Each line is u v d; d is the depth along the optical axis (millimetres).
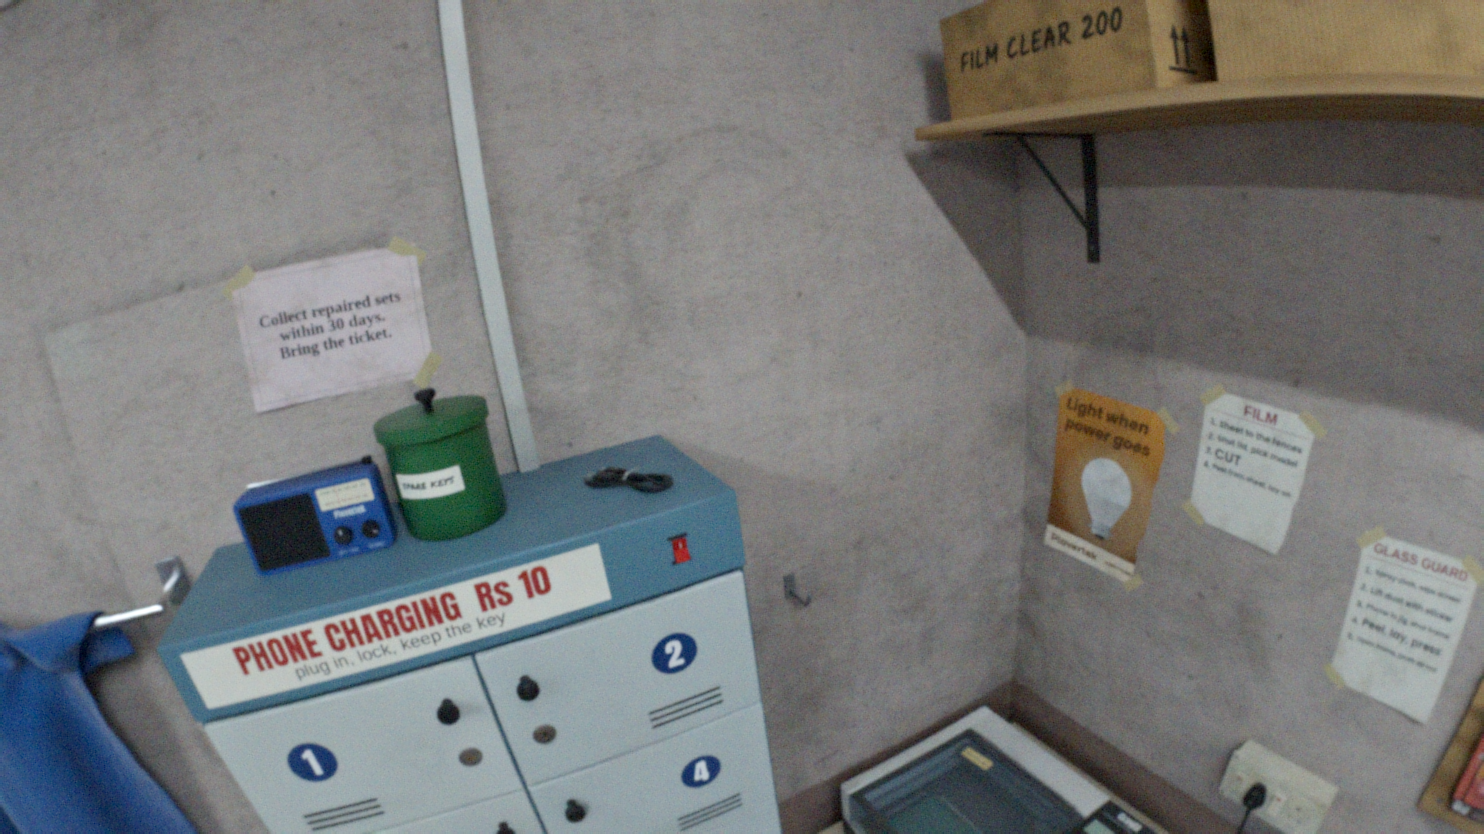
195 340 592
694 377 857
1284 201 637
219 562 598
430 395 610
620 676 637
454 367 727
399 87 631
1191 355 818
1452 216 445
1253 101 465
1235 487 788
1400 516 567
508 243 723
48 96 445
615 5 707
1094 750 1120
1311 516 685
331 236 637
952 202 976
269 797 500
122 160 511
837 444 976
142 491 589
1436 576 521
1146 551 954
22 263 473
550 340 768
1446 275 469
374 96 622
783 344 902
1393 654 577
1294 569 716
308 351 649
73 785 498
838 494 997
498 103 681
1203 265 767
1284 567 731
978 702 1287
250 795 491
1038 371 1096
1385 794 568
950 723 1263
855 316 942
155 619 615
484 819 605
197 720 461
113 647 547
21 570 520
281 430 654
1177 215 783
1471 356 458
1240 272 720
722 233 831
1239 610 805
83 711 544
